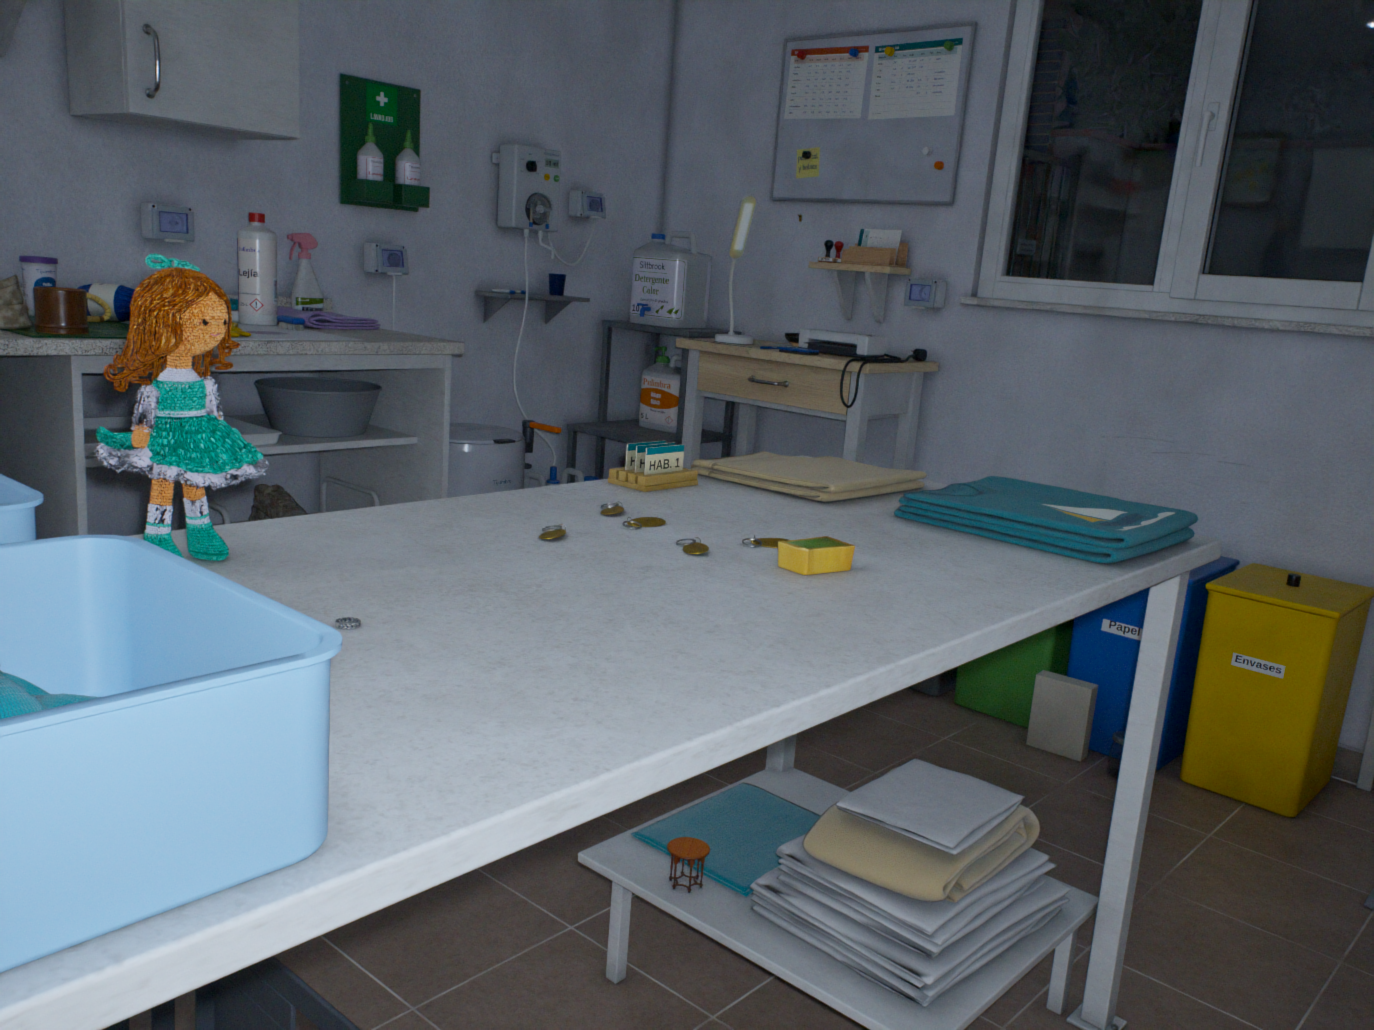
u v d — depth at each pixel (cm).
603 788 76.3
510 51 356.1
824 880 166.0
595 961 191.1
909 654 105.7
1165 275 308.5
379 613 105.7
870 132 357.6
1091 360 320.5
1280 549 294.2
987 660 311.4
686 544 139.2
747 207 357.0
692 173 407.7
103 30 253.3
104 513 293.0
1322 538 287.7
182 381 111.5
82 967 53.2
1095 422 321.7
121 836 54.8
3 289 226.0
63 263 274.7
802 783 216.5
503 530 140.5
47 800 51.9
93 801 53.5
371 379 312.7
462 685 89.9
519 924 199.8
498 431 333.8
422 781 73.4
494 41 351.0
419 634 100.9
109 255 281.8
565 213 384.9
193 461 110.4
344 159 321.2
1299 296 286.4
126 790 54.5
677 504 163.6
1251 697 267.8
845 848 165.4
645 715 86.7
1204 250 300.6
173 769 56.0
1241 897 229.0
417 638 99.8
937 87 341.1
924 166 346.7
